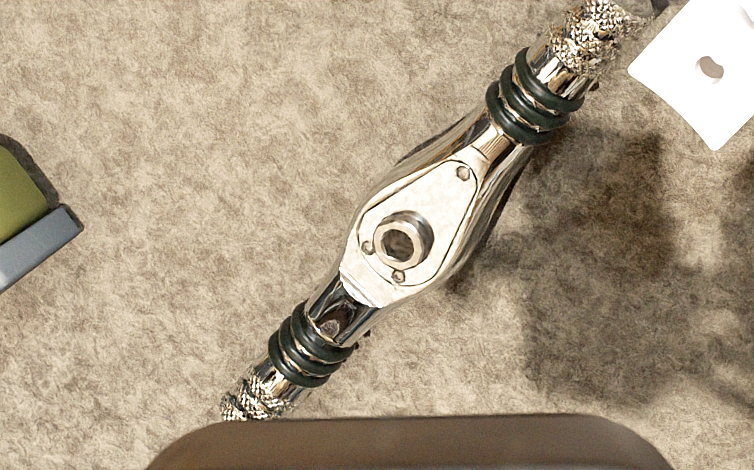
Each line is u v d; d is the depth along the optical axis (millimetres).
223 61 400
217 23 397
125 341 442
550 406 400
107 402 452
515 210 385
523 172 380
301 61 392
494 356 401
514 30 369
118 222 429
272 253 415
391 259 378
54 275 443
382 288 385
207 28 399
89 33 412
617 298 383
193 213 419
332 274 391
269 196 409
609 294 383
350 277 387
